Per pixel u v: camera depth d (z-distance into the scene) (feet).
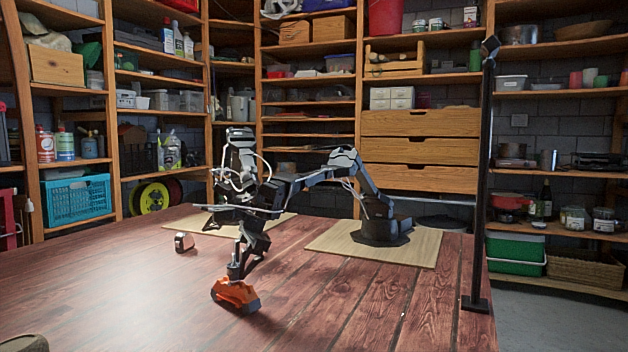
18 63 5.136
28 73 5.319
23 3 5.451
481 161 2.541
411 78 8.085
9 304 2.752
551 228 7.496
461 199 8.187
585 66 8.163
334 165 3.402
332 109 10.564
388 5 7.932
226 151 10.976
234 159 4.728
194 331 2.353
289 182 2.739
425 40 8.359
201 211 5.713
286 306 2.694
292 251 3.878
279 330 2.375
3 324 2.502
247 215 2.631
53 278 3.157
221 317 2.534
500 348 5.819
